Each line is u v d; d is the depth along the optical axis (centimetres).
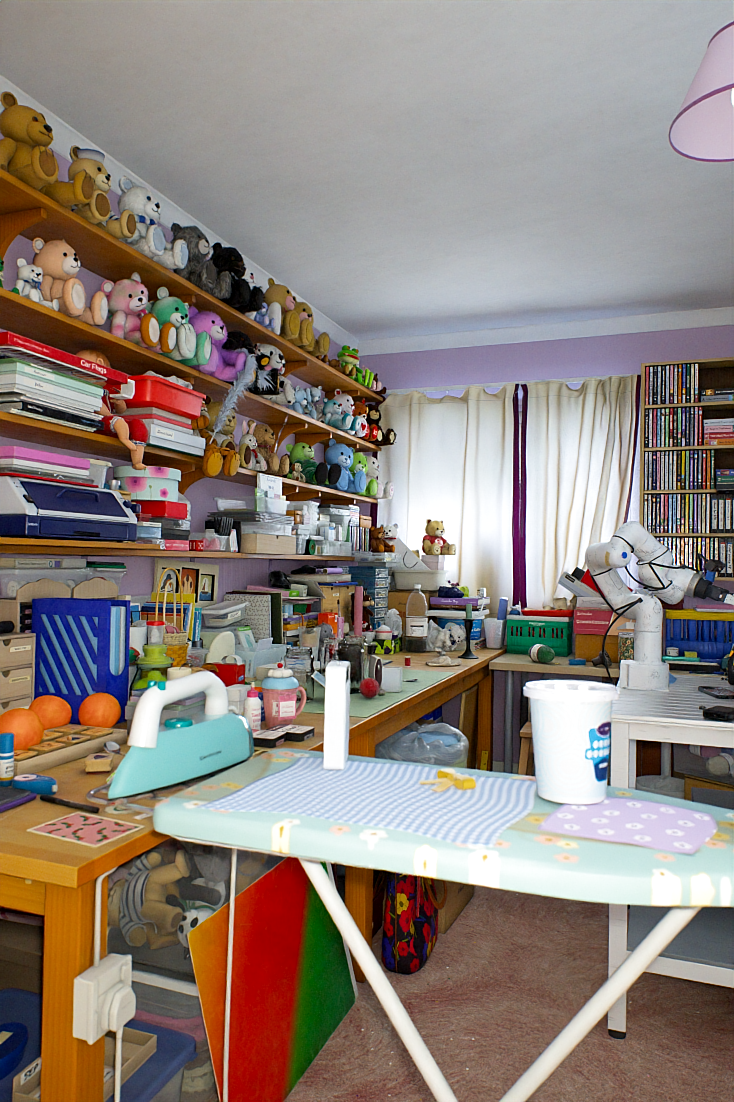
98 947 114.4
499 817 92.9
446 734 281.2
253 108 222.7
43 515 189.7
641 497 386.6
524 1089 97.0
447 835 86.4
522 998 213.7
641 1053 190.4
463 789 102.8
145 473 244.9
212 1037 155.3
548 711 98.9
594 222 292.8
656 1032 199.1
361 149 243.8
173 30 190.4
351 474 406.7
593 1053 190.1
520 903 273.7
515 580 412.9
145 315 233.7
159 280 253.8
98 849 115.5
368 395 423.1
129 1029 152.2
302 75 207.2
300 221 296.2
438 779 106.7
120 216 222.8
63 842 118.1
